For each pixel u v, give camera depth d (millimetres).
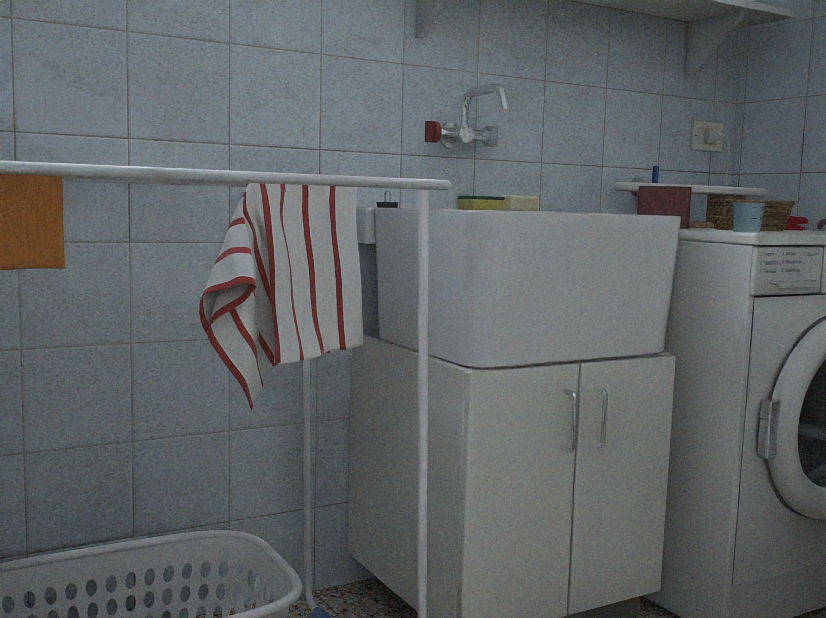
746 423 1726
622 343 1694
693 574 1830
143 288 1708
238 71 1749
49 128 1589
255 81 1769
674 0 2103
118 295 1686
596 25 2186
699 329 1791
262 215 1348
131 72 1648
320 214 1408
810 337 1758
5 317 1591
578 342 1637
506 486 1595
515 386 1577
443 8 1964
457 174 2036
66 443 1671
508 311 1544
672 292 1851
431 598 1671
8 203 1108
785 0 2321
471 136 1950
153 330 1728
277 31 1779
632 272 1676
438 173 2010
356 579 2033
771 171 2380
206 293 1280
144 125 1671
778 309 1732
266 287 1391
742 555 1770
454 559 1592
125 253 1683
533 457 1619
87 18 1598
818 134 2251
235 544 1639
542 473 1635
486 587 1601
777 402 1719
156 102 1677
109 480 1721
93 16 1603
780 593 1849
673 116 2354
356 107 1887
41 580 1506
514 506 1611
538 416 1613
